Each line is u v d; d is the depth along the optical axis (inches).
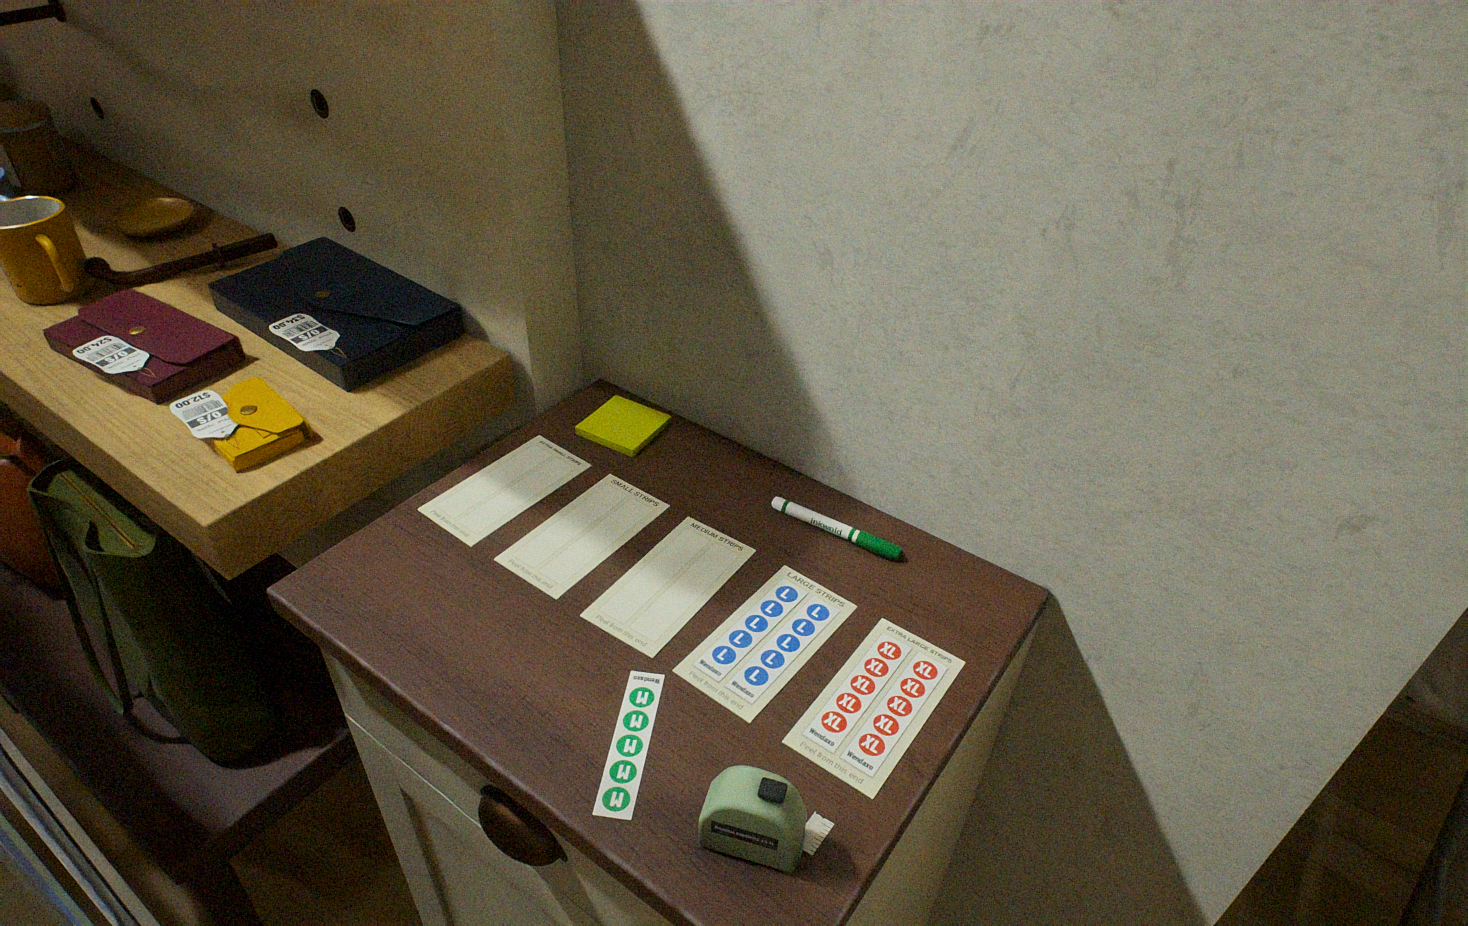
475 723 28.13
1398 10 20.06
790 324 34.76
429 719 28.35
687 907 24.00
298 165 43.98
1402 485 24.77
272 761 46.17
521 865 33.66
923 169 28.46
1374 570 26.33
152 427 35.57
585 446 39.02
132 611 40.63
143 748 46.46
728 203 33.67
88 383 37.68
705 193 34.08
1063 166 25.91
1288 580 28.02
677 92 32.57
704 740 27.97
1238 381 25.97
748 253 34.27
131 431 35.34
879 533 35.47
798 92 29.72
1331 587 27.33
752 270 34.56
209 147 48.36
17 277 41.26
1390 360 23.47
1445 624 25.90
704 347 38.16
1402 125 20.99
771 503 36.60
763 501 36.68
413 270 42.53
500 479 37.06
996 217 27.83
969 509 34.04
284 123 42.89
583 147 36.63
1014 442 31.42
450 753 32.08
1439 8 19.65
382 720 35.03
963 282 29.57
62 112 57.51
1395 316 22.93
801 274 33.28
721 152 32.72
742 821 23.81
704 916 23.84
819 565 34.00
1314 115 21.88
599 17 32.98
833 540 35.07
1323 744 30.10
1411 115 20.81
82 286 42.86
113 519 41.84
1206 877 36.13
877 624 31.79
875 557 34.43
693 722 28.46
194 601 42.13
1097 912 41.13
